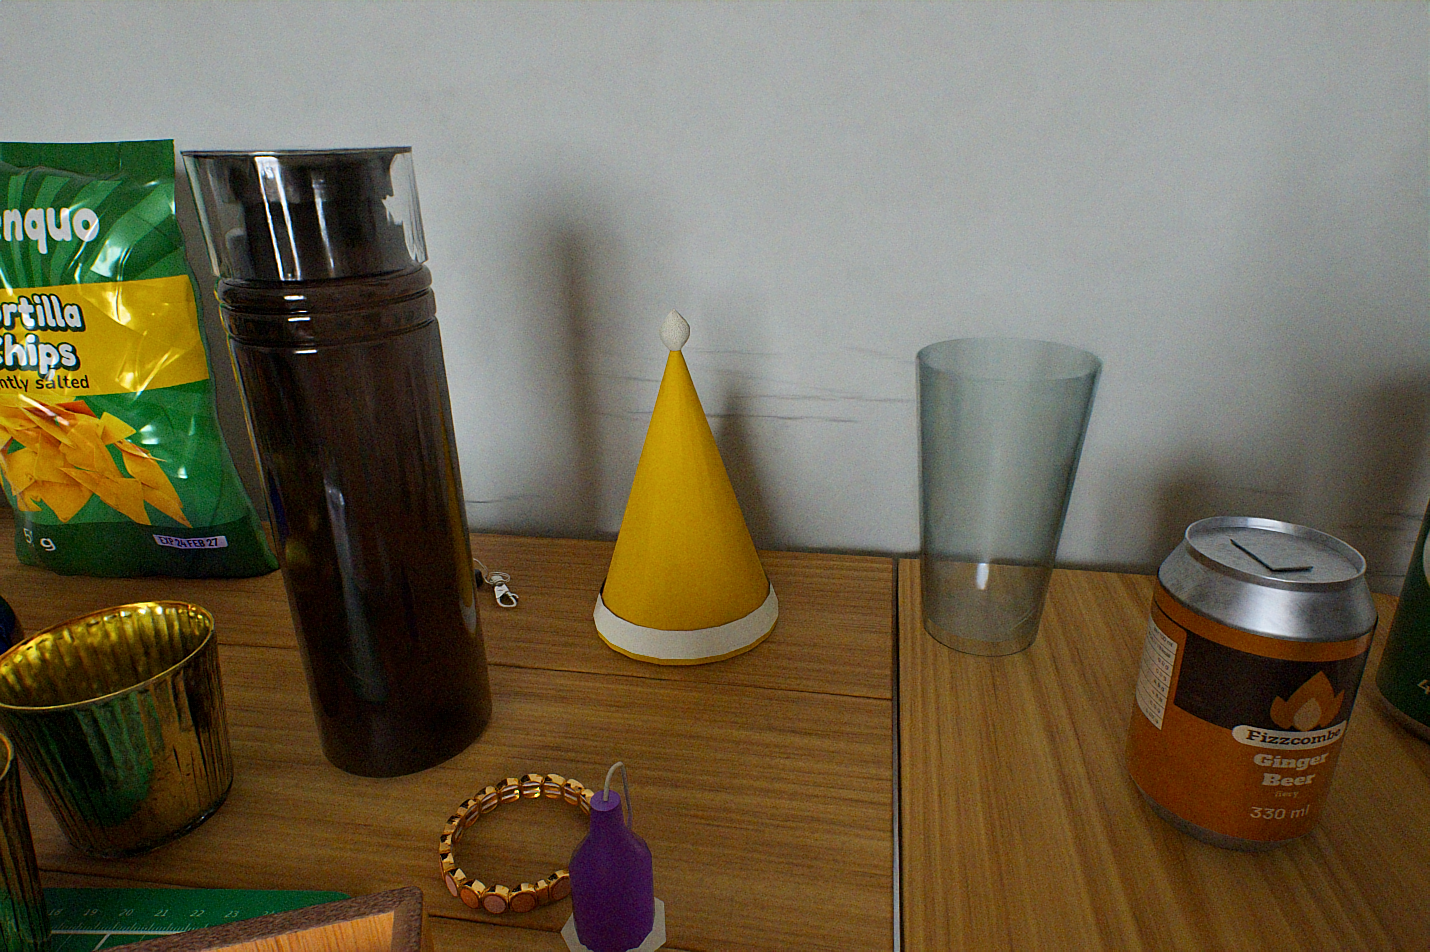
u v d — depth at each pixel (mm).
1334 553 327
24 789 393
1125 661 459
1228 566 311
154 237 489
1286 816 328
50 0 560
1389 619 494
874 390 556
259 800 381
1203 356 514
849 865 338
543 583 550
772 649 475
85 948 314
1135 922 314
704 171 526
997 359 535
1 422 523
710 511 460
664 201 536
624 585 472
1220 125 471
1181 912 318
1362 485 525
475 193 556
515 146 541
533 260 565
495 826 362
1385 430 512
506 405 606
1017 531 573
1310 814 331
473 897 322
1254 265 492
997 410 546
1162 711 339
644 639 463
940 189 506
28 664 357
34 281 497
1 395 513
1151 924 313
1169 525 554
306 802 378
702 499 458
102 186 487
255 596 545
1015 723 414
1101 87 474
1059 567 577
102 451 524
